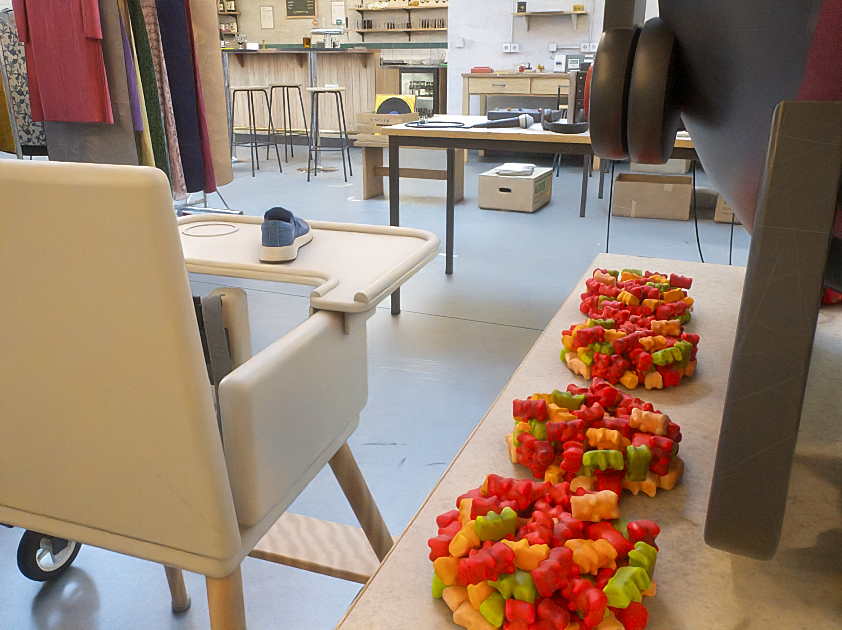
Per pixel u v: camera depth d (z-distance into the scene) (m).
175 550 0.651
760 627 0.309
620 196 4.636
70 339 0.566
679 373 0.547
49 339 0.574
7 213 0.528
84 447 0.621
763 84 0.334
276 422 0.665
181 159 3.803
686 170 6.467
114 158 3.402
